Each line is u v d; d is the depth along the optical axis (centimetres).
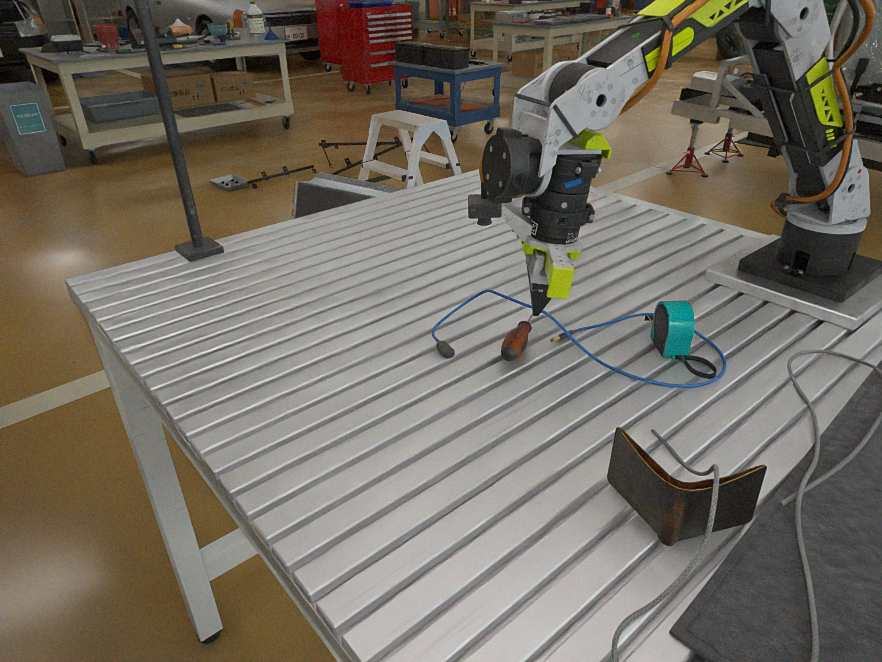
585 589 47.9
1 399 218.8
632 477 53.5
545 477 58.3
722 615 45.5
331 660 135.2
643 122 565.4
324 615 46.5
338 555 51.0
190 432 64.7
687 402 67.7
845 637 44.0
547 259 67.0
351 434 64.7
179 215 375.7
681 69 817.8
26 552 161.8
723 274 90.6
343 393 70.1
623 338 80.2
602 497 56.0
